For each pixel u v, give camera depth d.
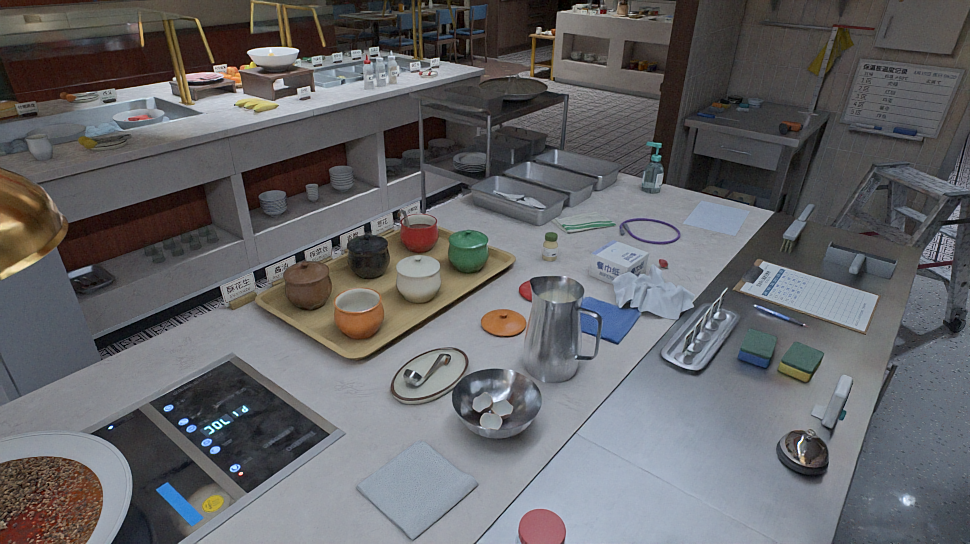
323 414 1.149
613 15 7.224
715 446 1.092
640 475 1.031
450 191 4.450
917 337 2.947
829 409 1.120
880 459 2.247
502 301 1.514
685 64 3.098
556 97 3.427
